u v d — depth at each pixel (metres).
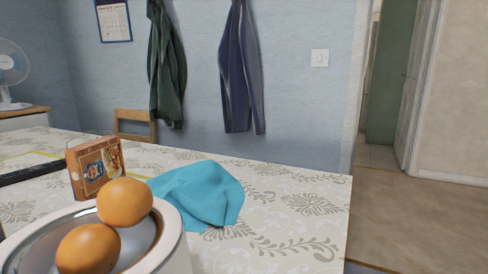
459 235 1.754
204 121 1.631
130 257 0.354
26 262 0.291
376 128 3.657
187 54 1.551
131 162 0.827
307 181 0.692
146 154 0.898
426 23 2.451
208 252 0.434
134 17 1.640
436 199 2.215
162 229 0.328
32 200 0.600
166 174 0.691
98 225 0.314
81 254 0.283
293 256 0.424
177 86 1.560
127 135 1.851
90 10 1.779
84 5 1.790
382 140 3.667
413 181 2.550
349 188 0.653
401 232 1.787
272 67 1.356
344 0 1.141
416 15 3.035
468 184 2.474
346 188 0.653
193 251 0.436
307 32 1.240
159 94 1.499
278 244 0.453
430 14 2.362
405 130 2.917
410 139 2.700
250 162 0.824
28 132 1.187
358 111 1.280
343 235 0.476
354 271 1.455
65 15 1.894
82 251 0.285
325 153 1.362
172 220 0.344
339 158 1.338
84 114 2.110
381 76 3.460
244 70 1.269
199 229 0.492
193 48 1.523
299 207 0.568
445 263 1.511
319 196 0.614
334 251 0.435
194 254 0.430
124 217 0.318
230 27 1.265
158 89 1.498
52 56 1.928
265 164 0.808
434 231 1.796
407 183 2.508
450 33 2.245
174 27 1.493
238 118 1.353
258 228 0.496
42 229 0.329
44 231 0.328
